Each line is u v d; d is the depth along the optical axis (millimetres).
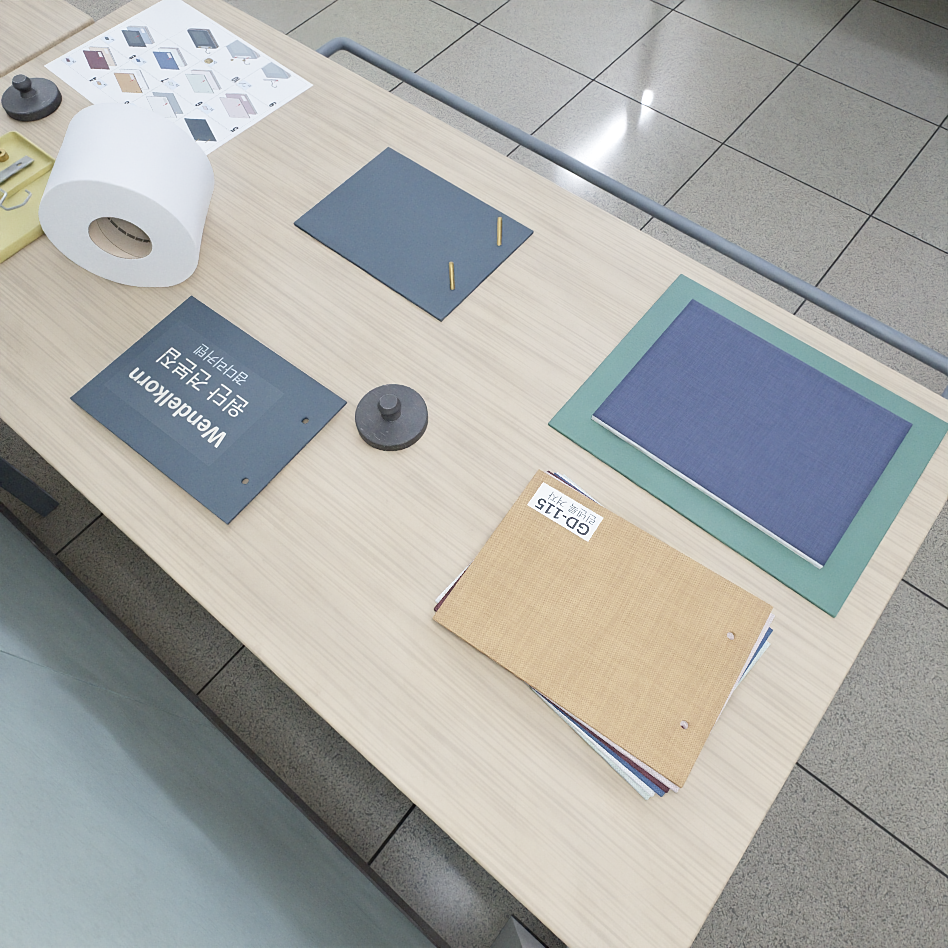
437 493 655
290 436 671
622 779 545
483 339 733
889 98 2063
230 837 727
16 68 948
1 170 848
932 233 1829
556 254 783
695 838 527
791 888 1184
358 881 1045
